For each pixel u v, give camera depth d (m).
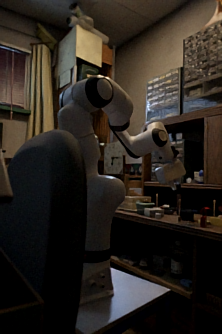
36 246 0.377
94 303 0.777
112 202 0.796
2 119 2.099
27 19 2.230
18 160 0.543
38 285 0.348
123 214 1.533
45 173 0.386
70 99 0.864
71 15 2.032
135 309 0.751
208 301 1.113
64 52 2.135
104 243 0.854
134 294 0.845
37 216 0.392
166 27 2.164
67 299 0.309
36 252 0.374
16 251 0.489
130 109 0.979
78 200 0.326
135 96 2.453
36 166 0.442
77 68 2.040
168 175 1.148
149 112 1.938
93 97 0.805
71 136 0.397
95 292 0.816
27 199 0.468
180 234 1.925
